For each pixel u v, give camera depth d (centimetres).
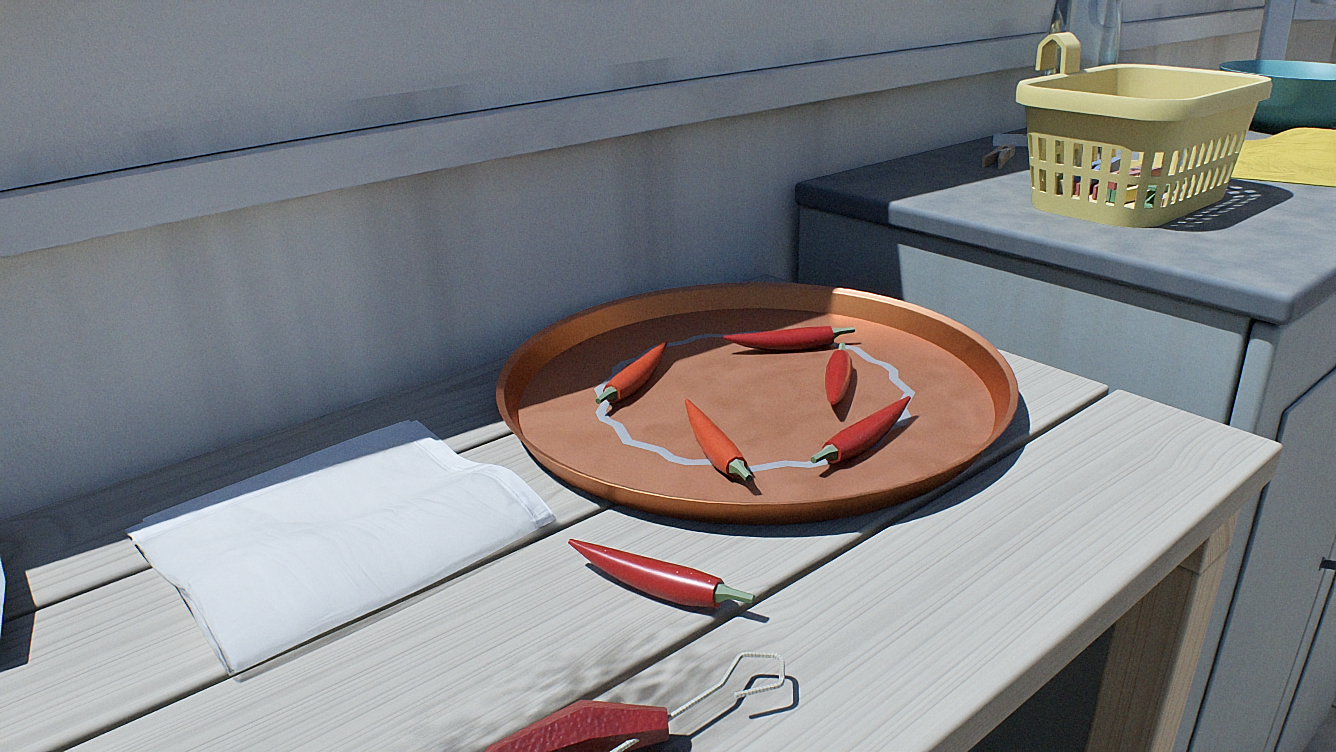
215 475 56.5
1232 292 57.9
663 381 65.4
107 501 54.1
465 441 59.3
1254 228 68.0
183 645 42.2
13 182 49.6
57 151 50.5
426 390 66.5
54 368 53.5
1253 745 94.3
